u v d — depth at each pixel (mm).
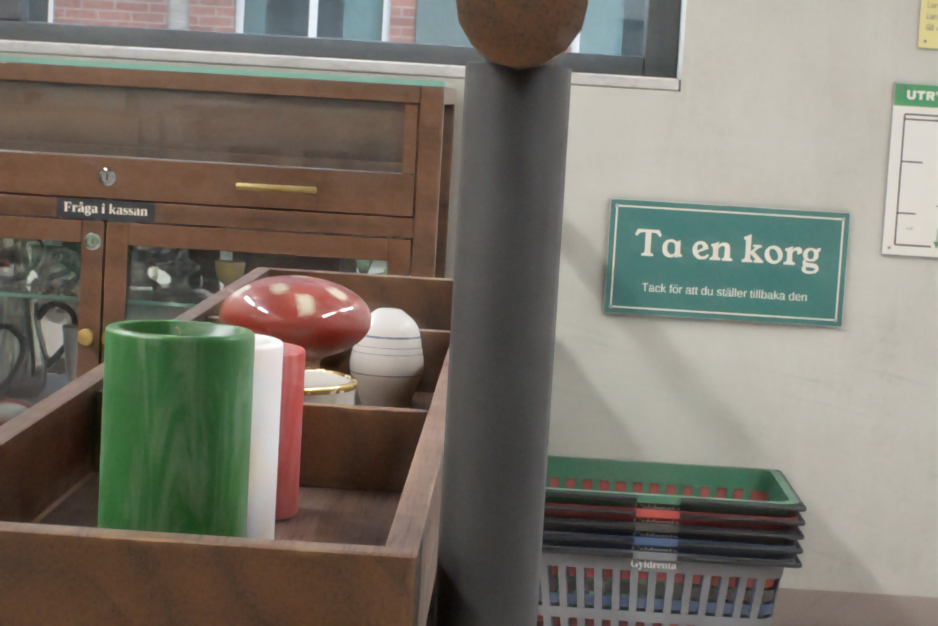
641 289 3669
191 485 790
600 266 3675
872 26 3615
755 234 3652
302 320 1192
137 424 788
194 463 789
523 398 742
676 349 3687
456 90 3651
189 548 728
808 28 3619
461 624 752
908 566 3715
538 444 750
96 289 3164
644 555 3321
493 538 746
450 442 752
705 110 3640
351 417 1091
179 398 785
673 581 3342
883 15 3613
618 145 3652
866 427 3690
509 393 740
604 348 3691
